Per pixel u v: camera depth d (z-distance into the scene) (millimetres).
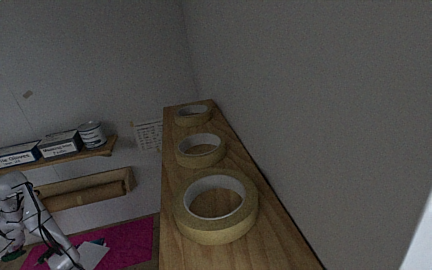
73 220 1474
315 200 205
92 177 1350
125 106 1233
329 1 137
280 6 195
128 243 1382
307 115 189
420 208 107
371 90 121
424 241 119
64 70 1096
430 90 92
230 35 367
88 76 1130
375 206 135
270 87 252
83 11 1013
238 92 391
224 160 389
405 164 110
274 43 220
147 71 1180
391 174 119
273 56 229
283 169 264
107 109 1219
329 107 158
